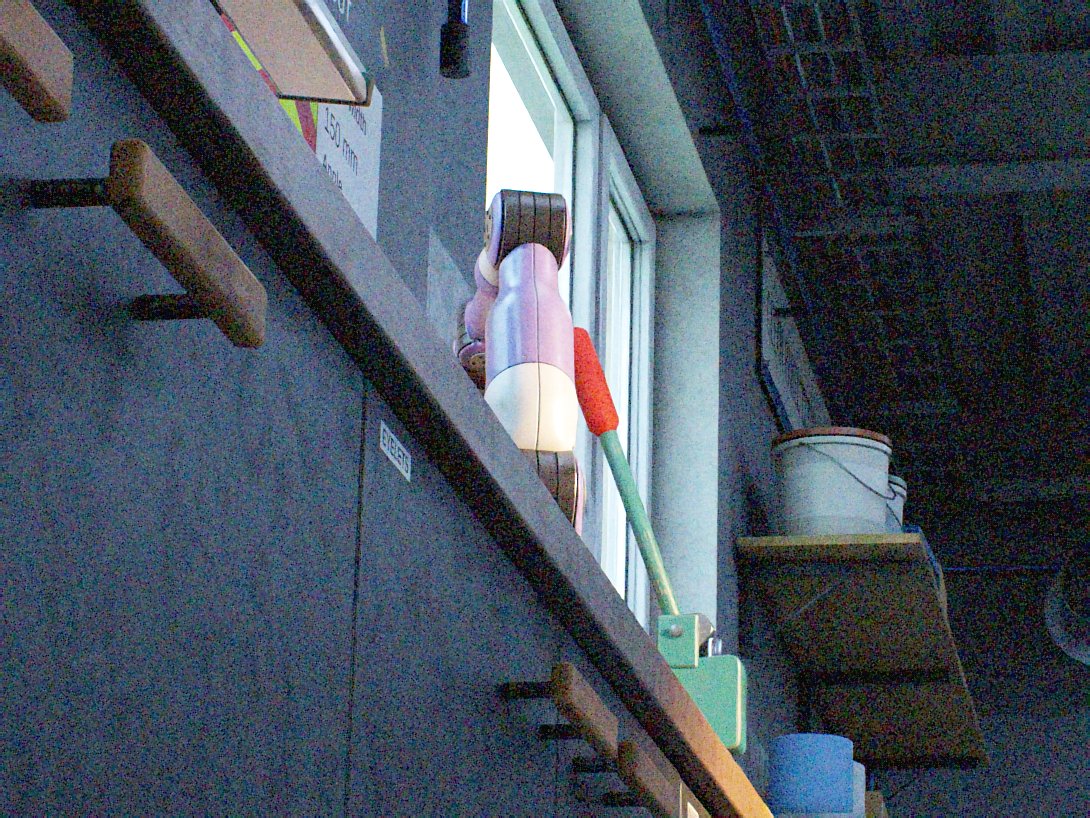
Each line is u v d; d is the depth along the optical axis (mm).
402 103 3886
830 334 9517
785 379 8183
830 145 8067
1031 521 10470
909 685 8490
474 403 1474
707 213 7171
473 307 2670
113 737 1004
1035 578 10410
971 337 10081
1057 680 10296
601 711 1650
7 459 920
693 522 6955
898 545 7128
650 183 7007
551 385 2436
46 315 956
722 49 6448
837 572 7252
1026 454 10542
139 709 1030
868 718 8901
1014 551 10449
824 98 7217
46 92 852
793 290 8580
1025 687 10306
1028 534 10458
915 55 8001
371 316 1289
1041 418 10571
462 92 4516
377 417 1357
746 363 7544
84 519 984
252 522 1166
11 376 925
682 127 6698
